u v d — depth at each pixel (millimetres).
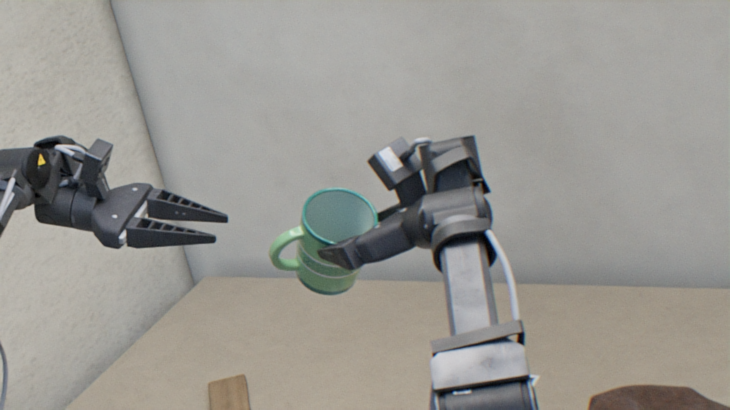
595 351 2143
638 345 2123
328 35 2439
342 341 2398
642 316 2191
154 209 1922
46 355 2544
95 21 2642
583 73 2214
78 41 2606
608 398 1963
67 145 1904
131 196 1920
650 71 2153
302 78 2508
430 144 1536
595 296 2284
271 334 2495
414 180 1612
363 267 2619
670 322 2153
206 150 2702
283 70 2523
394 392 2209
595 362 2117
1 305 2456
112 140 2681
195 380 2429
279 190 2648
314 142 2555
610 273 2343
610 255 2329
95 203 1909
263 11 2491
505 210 2400
